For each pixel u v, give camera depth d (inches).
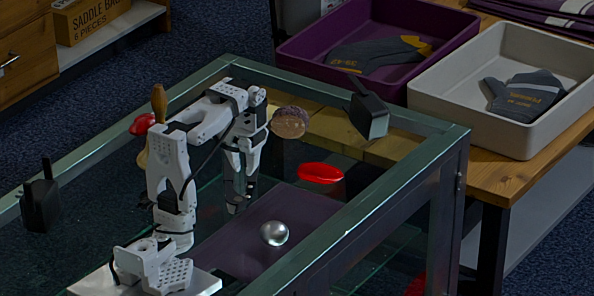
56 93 166.16
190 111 79.70
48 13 155.97
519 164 109.11
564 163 129.35
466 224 118.13
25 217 84.80
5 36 151.42
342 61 117.71
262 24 182.38
